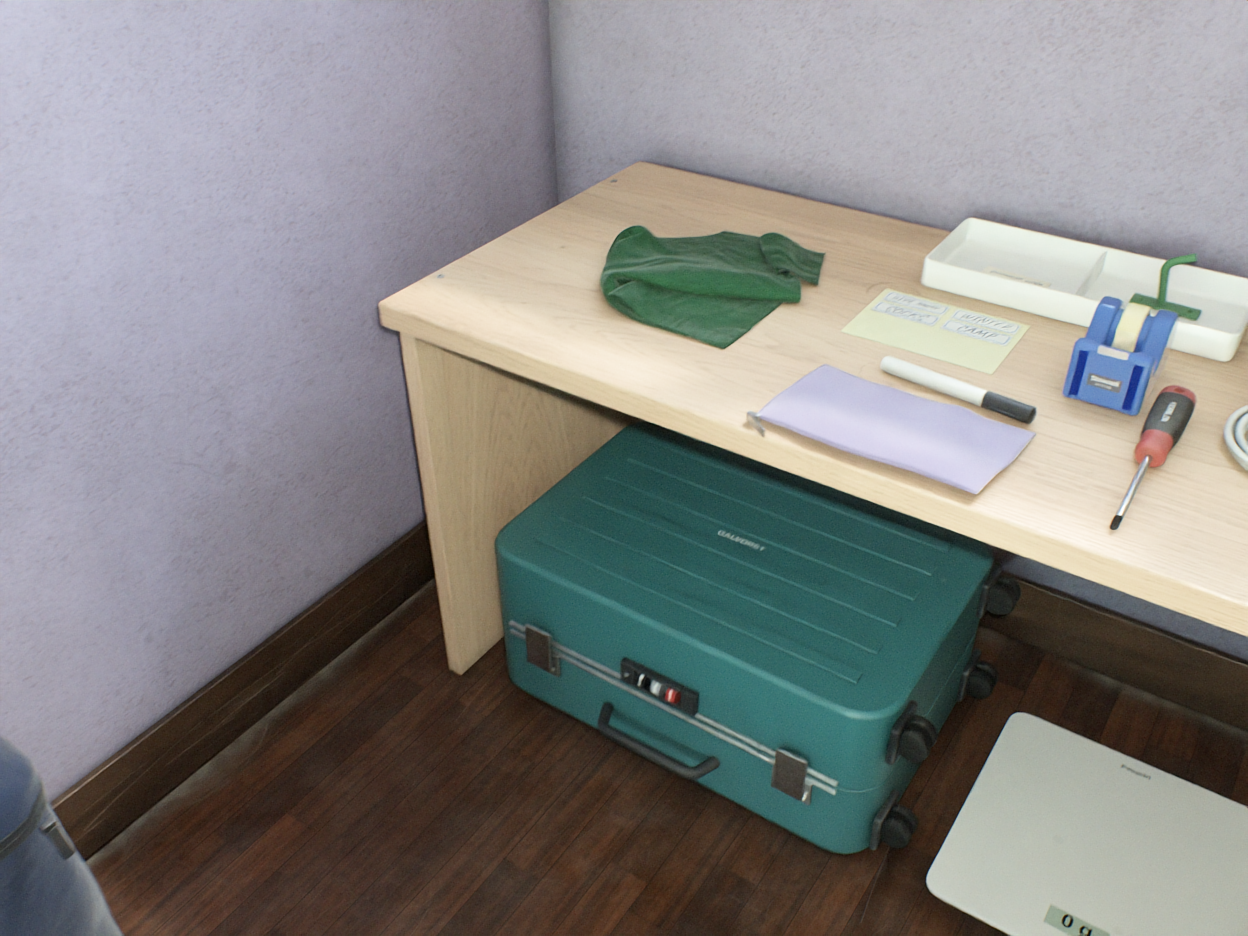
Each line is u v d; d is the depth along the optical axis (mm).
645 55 1396
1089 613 1411
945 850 1208
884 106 1250
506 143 1461
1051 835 1221
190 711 1300
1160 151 1110
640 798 1298
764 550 1307
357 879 1216
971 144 1215
